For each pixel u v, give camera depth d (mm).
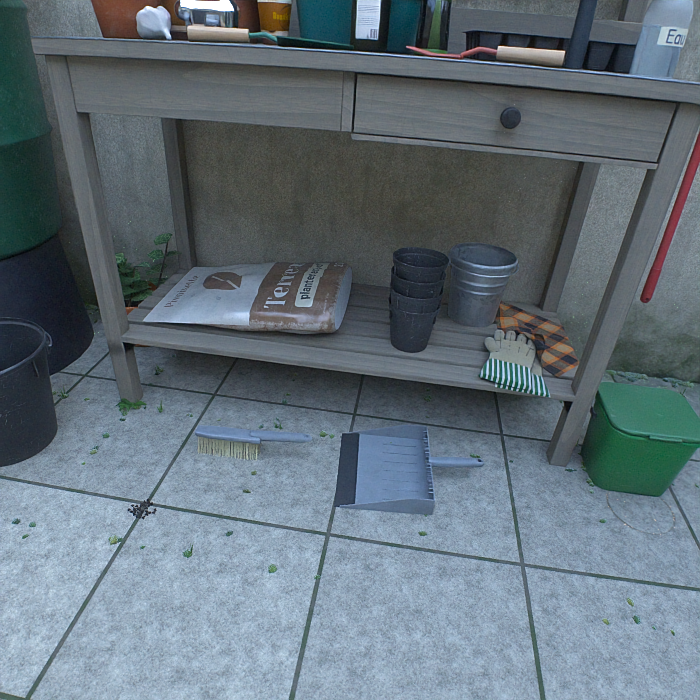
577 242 1366
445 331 1363
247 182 1479
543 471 1222
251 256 1604
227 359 1558
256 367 1530
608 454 1125
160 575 928
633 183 1323
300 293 1248
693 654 852
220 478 1143
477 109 854
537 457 1263
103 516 1032
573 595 941
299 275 1309
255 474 1160
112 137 1464
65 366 1468
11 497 1056
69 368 1467
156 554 966
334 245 1543
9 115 1123
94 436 1232
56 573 916
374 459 1219
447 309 1457
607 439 1117
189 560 960
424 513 1087
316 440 1271
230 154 1442
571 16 1152
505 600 927
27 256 1304
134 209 1576
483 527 1068
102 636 825
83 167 1011
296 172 1442
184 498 1087
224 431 1189
